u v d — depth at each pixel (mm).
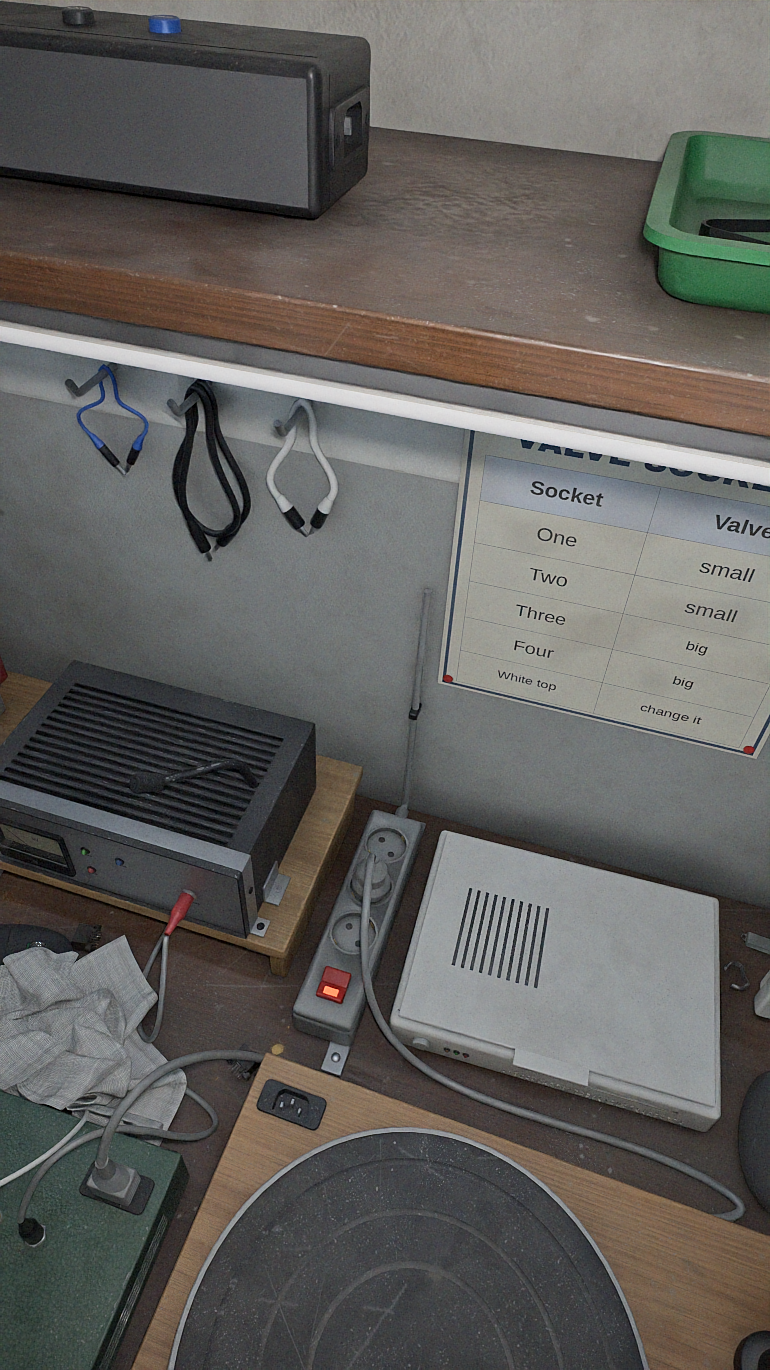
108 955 773
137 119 347
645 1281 561
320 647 797
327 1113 627
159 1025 674
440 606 719
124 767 739
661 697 710
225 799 711
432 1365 509
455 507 649
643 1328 543
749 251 287
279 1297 529
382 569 711
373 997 702
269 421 648
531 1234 559
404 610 734
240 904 684
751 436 296
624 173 441
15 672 977
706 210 392
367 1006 760
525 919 774
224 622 814
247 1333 516
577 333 294
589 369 290
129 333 343
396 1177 580
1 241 335
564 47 442
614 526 617
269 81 324
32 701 910
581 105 456
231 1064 719
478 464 616
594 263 344
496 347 295
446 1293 534
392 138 473
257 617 795
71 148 362
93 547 799
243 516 698
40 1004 717
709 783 762
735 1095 718
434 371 307
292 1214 562
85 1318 544
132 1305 580
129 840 677
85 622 877
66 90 347
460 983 729
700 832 808
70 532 795
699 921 780
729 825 790
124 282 321
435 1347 515
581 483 602
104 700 795
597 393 295
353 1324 522
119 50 332
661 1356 534
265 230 357
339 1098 635
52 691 791
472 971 737
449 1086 708
